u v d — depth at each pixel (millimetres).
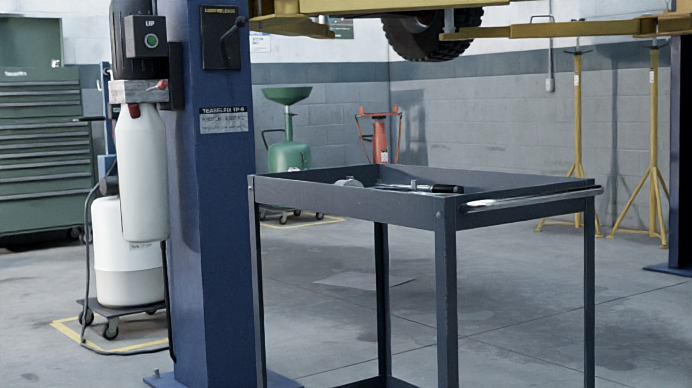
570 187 1989
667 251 5765
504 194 1870
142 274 4129
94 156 7289
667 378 3272
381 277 2741
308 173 2551
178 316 3319
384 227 2714
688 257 5300
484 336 3915
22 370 3644
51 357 3818
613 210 6835
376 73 8889
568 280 4997
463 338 3895
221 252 3152
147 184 3034
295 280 5251
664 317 4131
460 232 6833
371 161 8941
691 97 5189
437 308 1818
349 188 2044
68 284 5360
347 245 6415
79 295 5040
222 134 3117
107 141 4348
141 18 2907
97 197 7331
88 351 3891
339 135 8688
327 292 4900
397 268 5507
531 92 7415
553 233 6636
